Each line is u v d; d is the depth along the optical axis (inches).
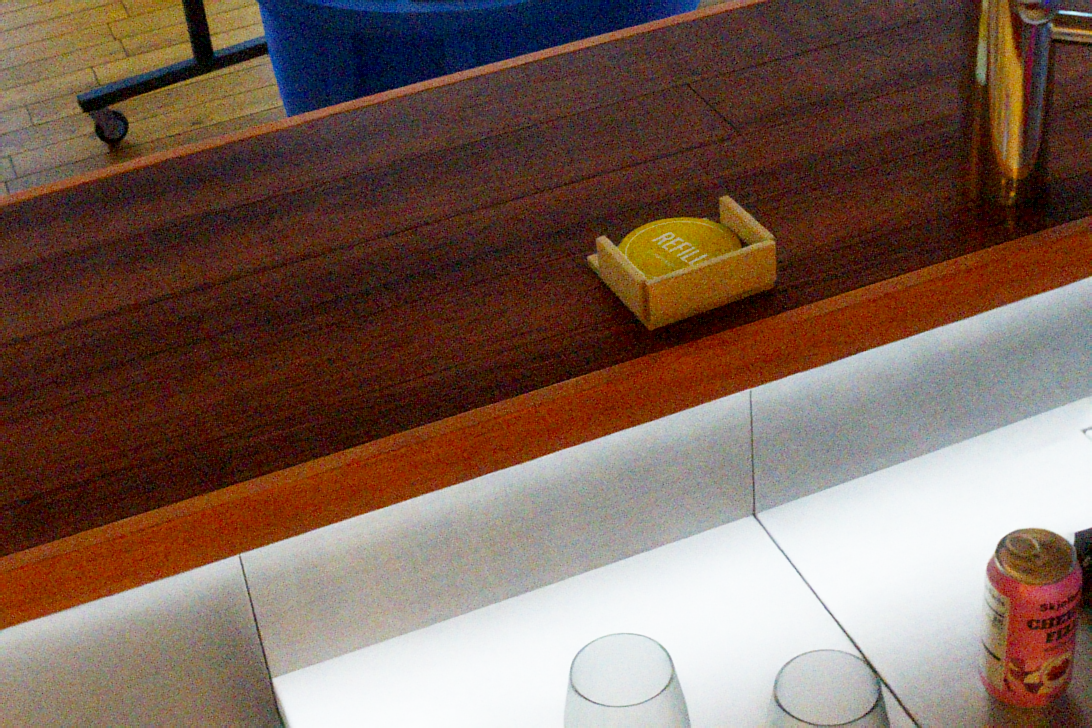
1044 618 48.23
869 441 58.63
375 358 54.30
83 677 51.72
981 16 54.68
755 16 70.29
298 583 52.89
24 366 55.65
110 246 60.87
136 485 50.47
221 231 60.97
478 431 51.38
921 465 59.52
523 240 58.79
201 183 63.71
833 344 54.72
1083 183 58.61
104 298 58.32
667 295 53.53
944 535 56.73
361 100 67.56
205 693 53.69
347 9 95.91
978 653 52.56
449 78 68.33
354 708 53.11
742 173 60.93
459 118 65.76
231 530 49.95
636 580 56.41
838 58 66.93
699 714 51.72
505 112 65.81
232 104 162.86
